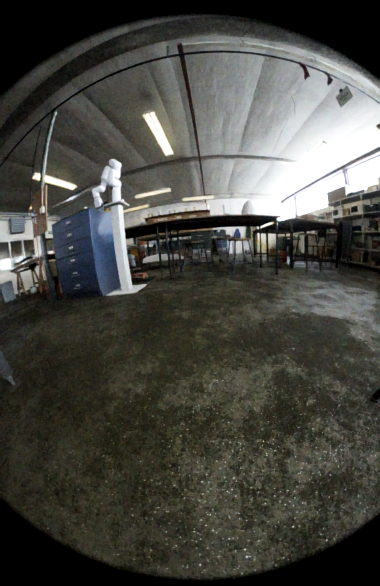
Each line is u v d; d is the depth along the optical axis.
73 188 3.157
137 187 4.878
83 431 0.239
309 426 0.228
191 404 0.353
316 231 4.428
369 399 0.211
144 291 1.570
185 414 0.323
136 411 0.327
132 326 0.818
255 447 0.220
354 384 0.280
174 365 0.510
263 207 7.450
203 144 2.723
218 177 4.752
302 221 2.234
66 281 1.497
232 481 0.158
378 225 1.795
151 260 3.918
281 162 3.271
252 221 2.102
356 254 2.653
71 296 1.602
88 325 0.846
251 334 0.658
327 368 0.378
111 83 0.643
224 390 0.390
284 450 0.195
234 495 0.130
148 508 0.104
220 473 0.177
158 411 0.332
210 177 4.739
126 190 4.915
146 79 0.750
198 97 1.244
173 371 0.481
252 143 2.573
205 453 0.222
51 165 1.879
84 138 1.601
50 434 0.195
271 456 0.191
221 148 2.907
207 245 3.618
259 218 1.734
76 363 0.496
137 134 2.029
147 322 0.858
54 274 5.652
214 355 0.549
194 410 0.334
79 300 1.467
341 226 1.645
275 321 0.742
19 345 0.557
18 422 0.175
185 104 1.402
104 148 2.164
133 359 0.544
